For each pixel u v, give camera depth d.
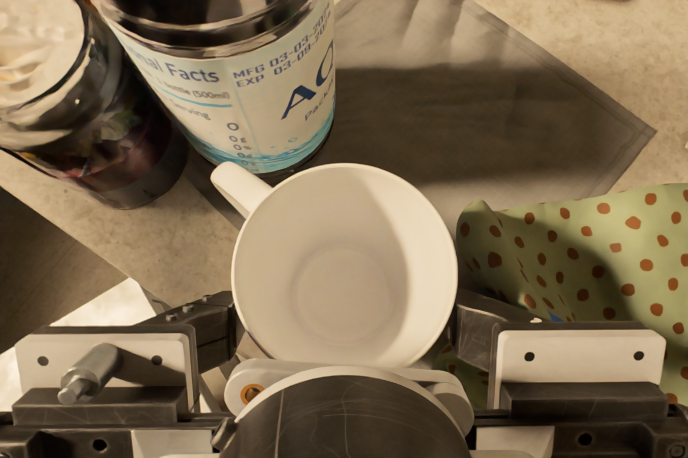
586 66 0.325
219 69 0.168
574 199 0.299
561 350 0.126
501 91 0.317
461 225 0.244
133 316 0.651
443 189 0.298
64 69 0.193
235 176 0.207
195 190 0.295
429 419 0.091
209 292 0.279
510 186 0.300
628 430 0.120
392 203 0.214
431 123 0.310
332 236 0.262
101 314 0.651
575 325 0.133
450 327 0.187
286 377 0.107
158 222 0.289
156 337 0.125
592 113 0.315
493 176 0.301
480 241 0.230
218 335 0.176
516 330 0.129
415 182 0.299
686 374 0.272
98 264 1.139
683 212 0.285
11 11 0.196
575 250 0.290
